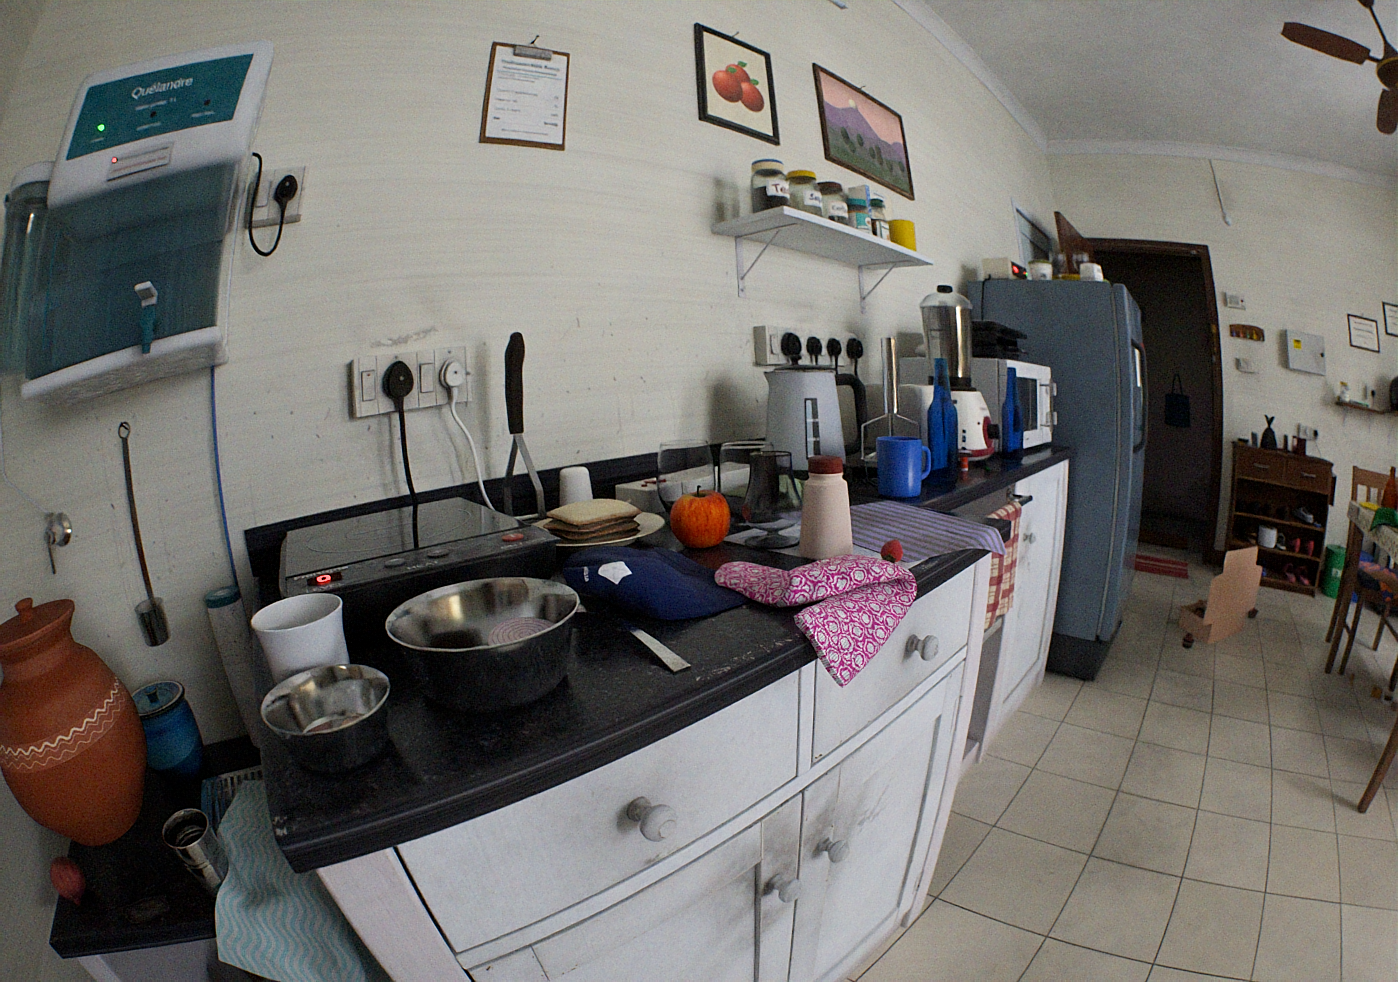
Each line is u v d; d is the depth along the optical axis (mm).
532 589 454
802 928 633
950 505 989
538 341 946
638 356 1090
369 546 549
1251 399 2373
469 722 344
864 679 602
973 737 1509
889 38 1574
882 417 1083
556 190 907
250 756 594
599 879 392
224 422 599
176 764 457
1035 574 1593
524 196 869
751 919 559
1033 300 1744
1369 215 1067
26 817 199
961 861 1133
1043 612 1749
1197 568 2786
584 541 730
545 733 336
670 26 972
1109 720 1560
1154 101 1782
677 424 1176
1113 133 2424
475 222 822
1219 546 2739
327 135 594
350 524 666
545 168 882
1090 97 2069
